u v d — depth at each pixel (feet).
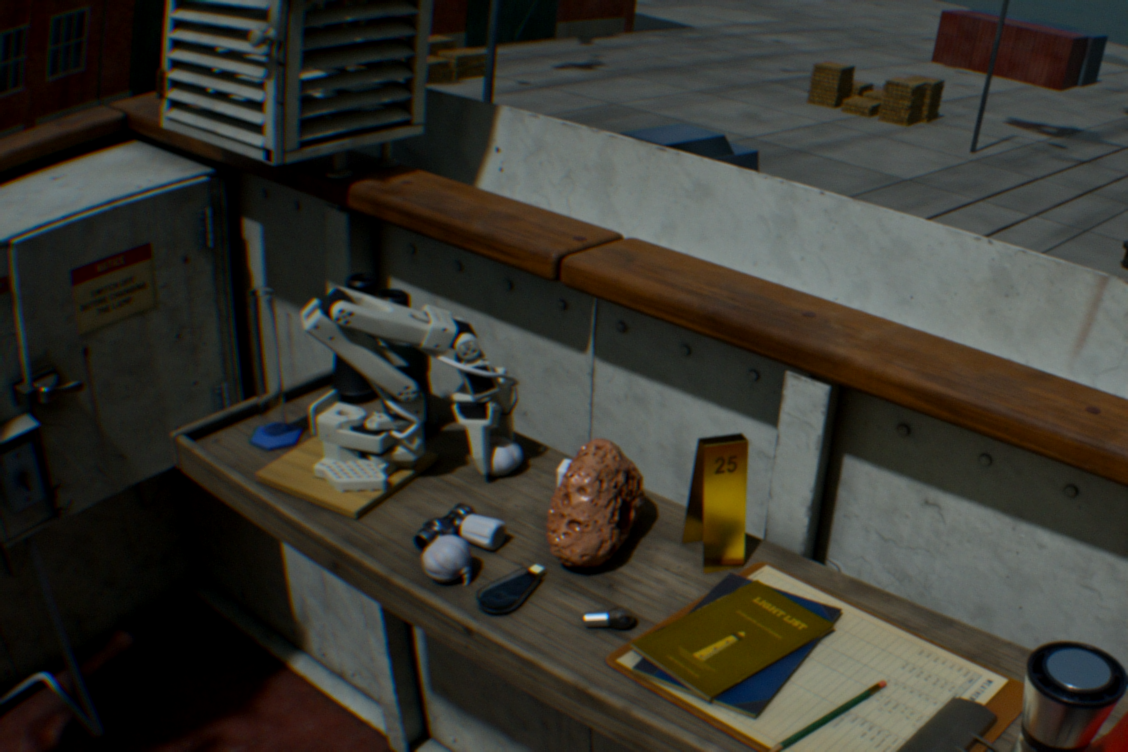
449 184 4.270
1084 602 3.718
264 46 3.508
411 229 4.029
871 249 4.084
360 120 4.020
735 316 3.558
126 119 4.734
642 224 4.402
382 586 3.231
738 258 4.270
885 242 4.055
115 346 4.345
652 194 4.380
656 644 3.199
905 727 3.140
